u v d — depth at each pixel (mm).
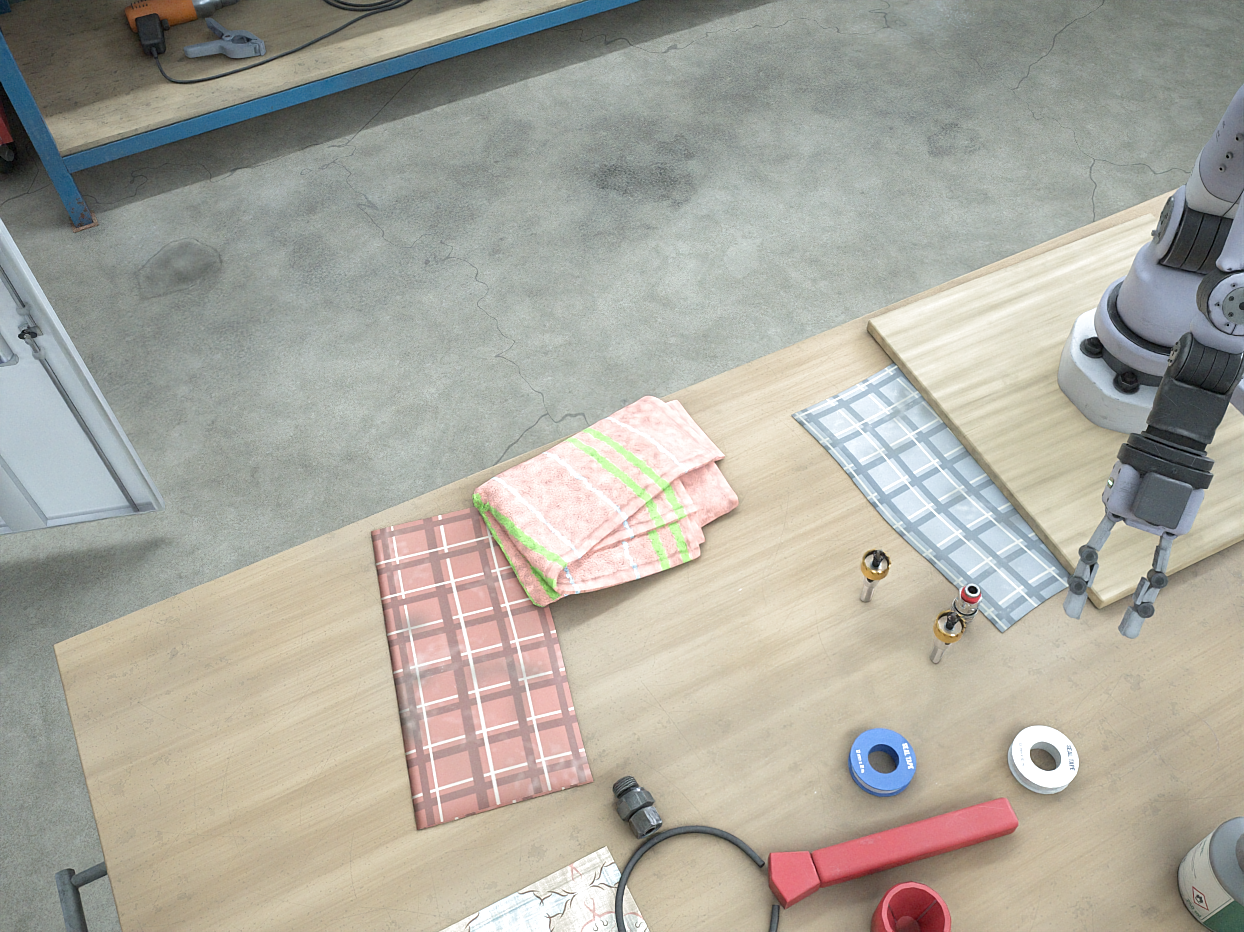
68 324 2415
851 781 959
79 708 1007
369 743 984
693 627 1047
